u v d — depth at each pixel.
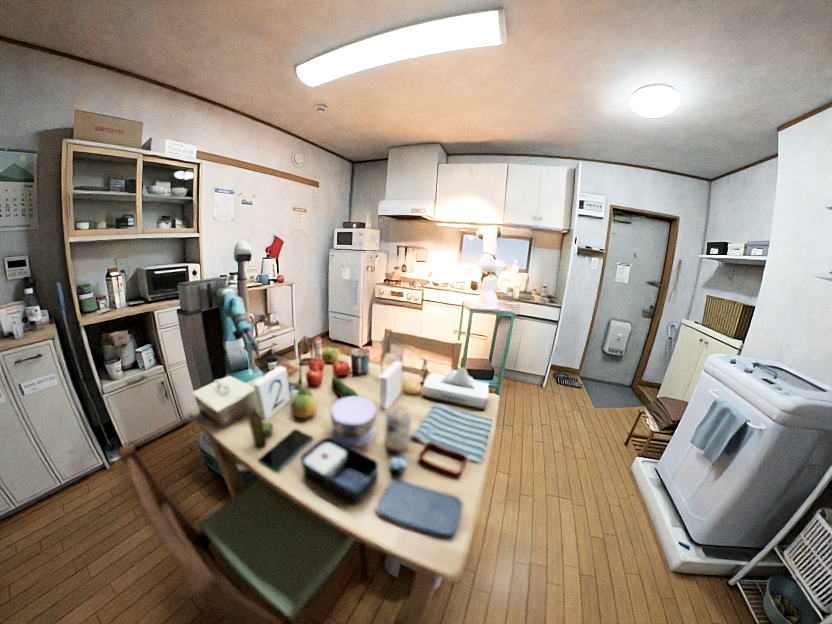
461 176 2.414
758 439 0.517
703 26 0.438
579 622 0.534
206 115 1.422
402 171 2.647
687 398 1.503
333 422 0.653
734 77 0.566
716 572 0.507
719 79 0.627
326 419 0.751
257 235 2.166
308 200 2.663
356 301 2.867
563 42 0.830
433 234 3.016
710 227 1.680
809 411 0.381
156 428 1.188
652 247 2.134
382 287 2.883
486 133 2.060
